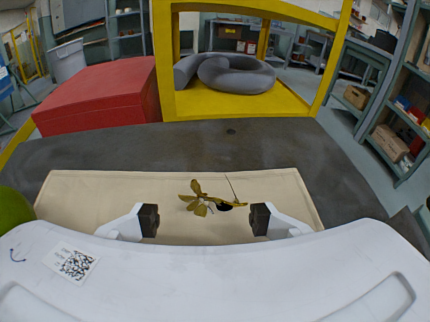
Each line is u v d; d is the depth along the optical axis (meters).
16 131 0.830
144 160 0.180
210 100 0.464
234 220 0.138
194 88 0.521
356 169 0.194
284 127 0.251
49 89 1.884
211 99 0.469
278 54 3.124
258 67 0.575
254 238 0.126
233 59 0.648
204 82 0.512
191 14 1.842
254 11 0.324
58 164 0.157
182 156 0.190
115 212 0.129
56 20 1.418
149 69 0.488
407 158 0.815
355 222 0.065
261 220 0.095
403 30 0.547
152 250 0.052
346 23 0.273
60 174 0.147
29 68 2.766
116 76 0.444
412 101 1.080
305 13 0.265
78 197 0.132
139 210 0.090
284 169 0.185
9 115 0.978
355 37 1.113
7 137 0.720
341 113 1.698
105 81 0.415
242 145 0.212
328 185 0.172
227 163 0.187
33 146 0.172
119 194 0.144
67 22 1.559
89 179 0.150
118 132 0.213
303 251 0.052
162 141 0.206
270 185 0.168
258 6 0.251
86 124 0.370
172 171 0.173
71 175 0.149
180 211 0.140
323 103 1.751
